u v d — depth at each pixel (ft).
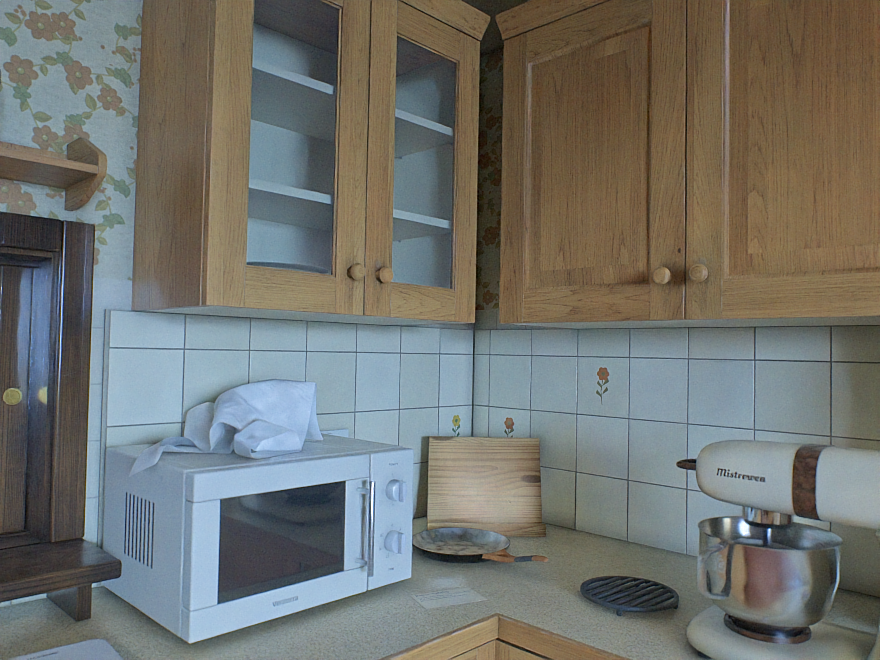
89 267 4.254
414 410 6.259
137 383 4.486
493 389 6.648
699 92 4.293
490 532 5.504
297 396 4.380
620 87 4.688
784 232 3.918
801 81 3.882
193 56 3.995
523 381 6.401
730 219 4.157
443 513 5.912
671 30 4.438
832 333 4.612
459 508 5.929
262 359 5.148
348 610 4.005
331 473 4.018
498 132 6.764
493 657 4.080
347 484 4.101
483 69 6.931
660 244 4.440
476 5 5.929
